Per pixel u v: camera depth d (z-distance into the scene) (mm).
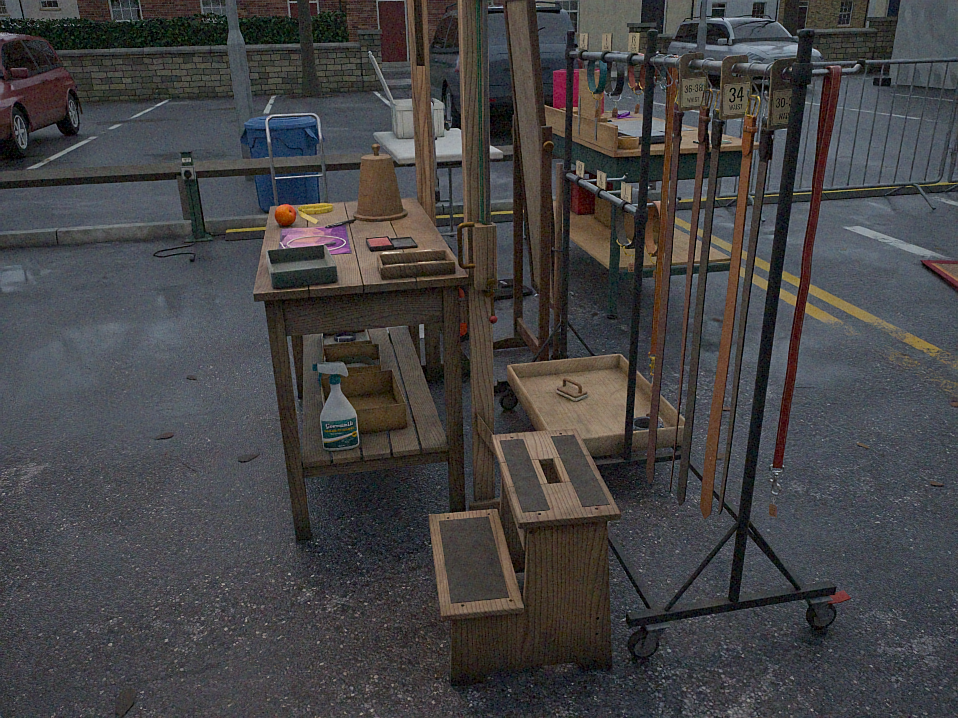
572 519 1653
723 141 3853
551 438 1970
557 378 3030
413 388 2693
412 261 2214
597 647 1819
